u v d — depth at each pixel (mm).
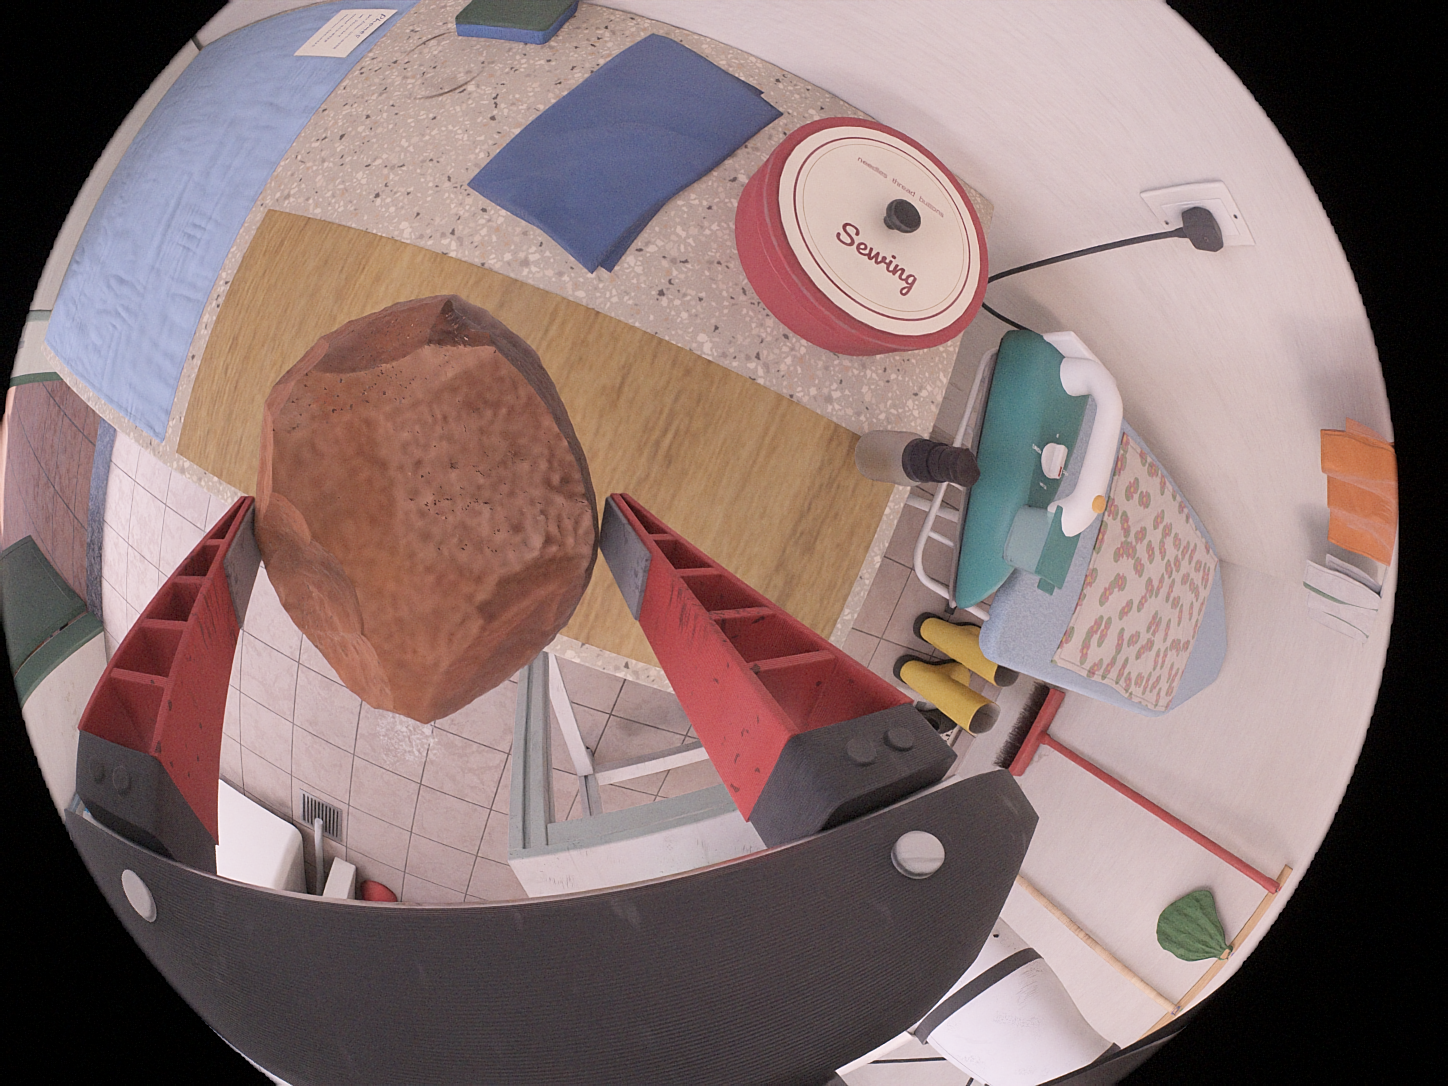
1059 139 286
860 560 452
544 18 289
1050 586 415
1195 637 688
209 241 275
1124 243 328
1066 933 847
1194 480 698
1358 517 156
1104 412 386
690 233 383
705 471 412
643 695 1369
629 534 116
